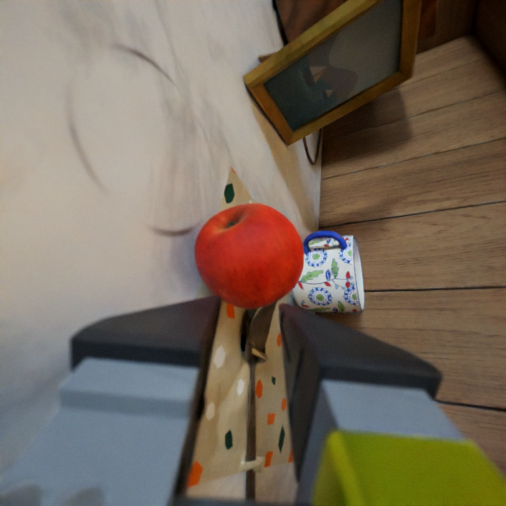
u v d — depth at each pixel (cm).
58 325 9.9
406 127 58.2
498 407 28.0
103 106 12.7
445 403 30.9
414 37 27.0
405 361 5.8
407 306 37.5
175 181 16.7
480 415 28.2
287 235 14.4
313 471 5.2
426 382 5.5
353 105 34.6
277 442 25.3
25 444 8.7
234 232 13.7
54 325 9.8
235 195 23.4
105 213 12.2
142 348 5.1
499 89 52.8
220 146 22.2
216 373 18.0
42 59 10.5
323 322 8.6
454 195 44.0
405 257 41.7
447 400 30.1
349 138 64.8
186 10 19.9
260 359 23.0
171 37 18.0
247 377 21.7
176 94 17.7
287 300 32.2
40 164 10.0
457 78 60.1
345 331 7.8
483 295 34.3
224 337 19.4
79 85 11.7
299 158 45.8
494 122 48.8
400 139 56.9
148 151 14.9
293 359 7.7
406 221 45.2
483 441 27.1
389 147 57.0
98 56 12.8
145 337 5.4
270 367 25.8
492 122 49.0
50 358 9.6
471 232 39.4
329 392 5.1
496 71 56.0
